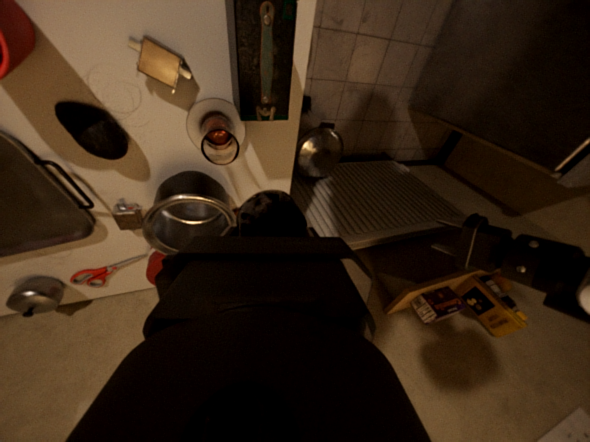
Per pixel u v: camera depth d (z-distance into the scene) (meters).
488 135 0.906
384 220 0.899
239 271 0.095
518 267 0.334
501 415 0.525
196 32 0.293
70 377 0.491
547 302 0.328
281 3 0.227
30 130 0.311
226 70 0.335
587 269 0.284
